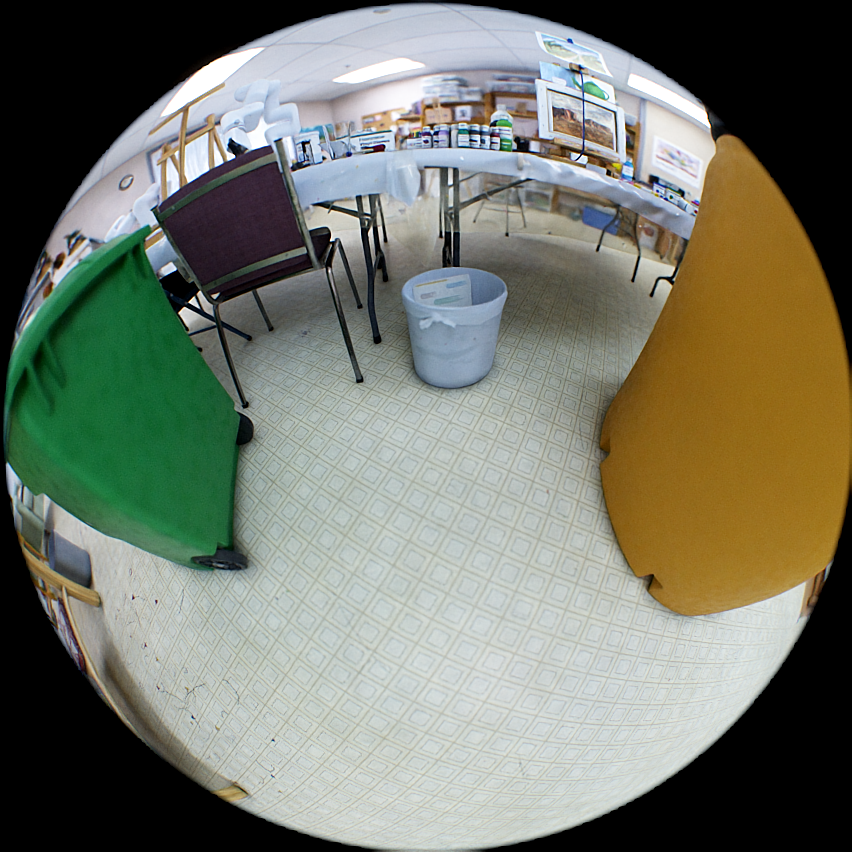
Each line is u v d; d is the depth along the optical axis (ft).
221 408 2.048
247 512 2.310
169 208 0.985
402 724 1.251
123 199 2.601
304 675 1.471
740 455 0.782
